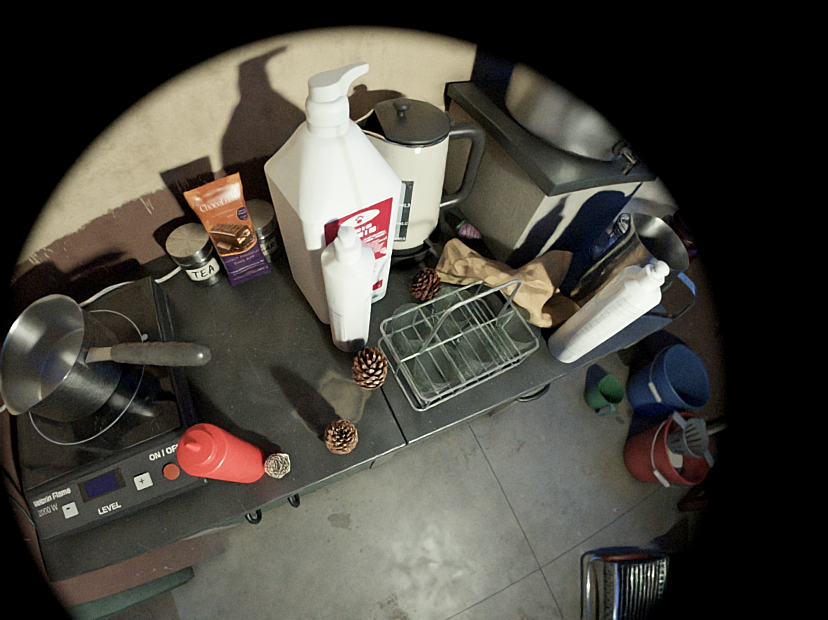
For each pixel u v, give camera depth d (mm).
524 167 426
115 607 684
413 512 1203
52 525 386
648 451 1119
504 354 532
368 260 357
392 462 1260
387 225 395
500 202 519
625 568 1088
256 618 1076
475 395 509
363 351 481
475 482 1241
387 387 511
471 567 1143
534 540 1173
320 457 475
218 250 477
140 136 383
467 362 527
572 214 498
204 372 514
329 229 349
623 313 381
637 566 1085
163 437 419
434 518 1197
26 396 391
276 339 534
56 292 538
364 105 481
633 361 1421
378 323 547
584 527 1187
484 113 445
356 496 1218
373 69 426
